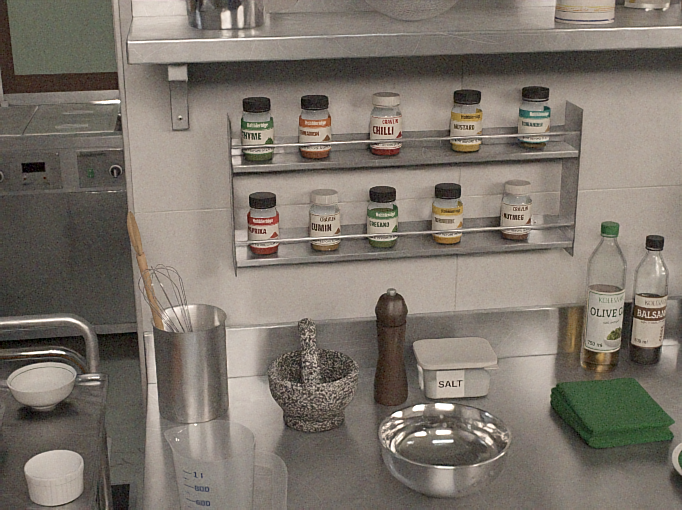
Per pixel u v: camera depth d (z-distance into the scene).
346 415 1.838
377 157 1.835
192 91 1.817
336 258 1.869
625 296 2.079
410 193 1.939
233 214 1.811
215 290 1.942
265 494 1.601
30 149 3.774
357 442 1.749
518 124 1.886
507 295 2.038
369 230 1.892
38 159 3.792
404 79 1.868
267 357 1.978
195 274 1.926
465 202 1.961
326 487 1.618
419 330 2.009
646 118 1.963
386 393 1.861
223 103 1.832
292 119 1.860
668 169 2.004
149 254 1.900
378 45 1.535
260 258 1.851
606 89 1.932
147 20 1.696
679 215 2.039
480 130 1.855
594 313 1.952
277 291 1.962
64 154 3.804
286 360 1.840
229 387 1.943
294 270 1.953
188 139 1.843
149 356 1.941
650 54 1.923
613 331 1.957
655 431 1.741
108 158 3.830
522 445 1.735
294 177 1.895
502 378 1.971
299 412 1.754
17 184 3.810
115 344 4.274
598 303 1.942
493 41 1.559
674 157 1.997
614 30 1.582
